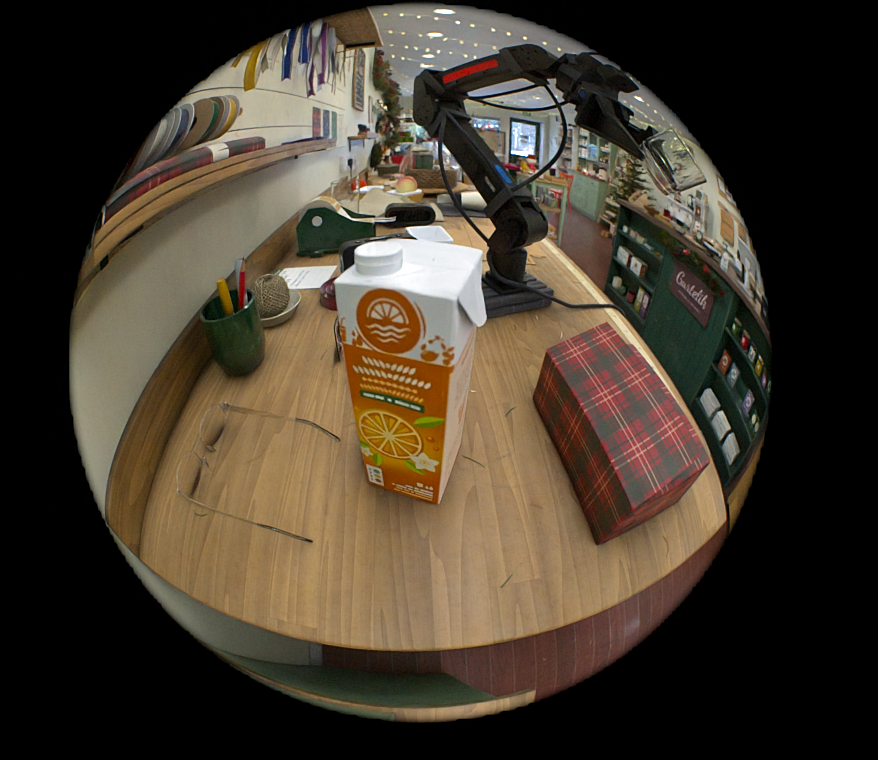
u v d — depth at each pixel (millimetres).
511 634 179
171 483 268
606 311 563
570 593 201
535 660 646
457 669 663
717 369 1244
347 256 578
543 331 501
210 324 348
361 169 2093
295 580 216
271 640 446
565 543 243
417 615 200
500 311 525
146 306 292
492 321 519
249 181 546
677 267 1566
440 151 447
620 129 204
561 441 316
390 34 1598
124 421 239
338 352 414
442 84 403
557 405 324
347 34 706
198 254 412
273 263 702
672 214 3018
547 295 528
